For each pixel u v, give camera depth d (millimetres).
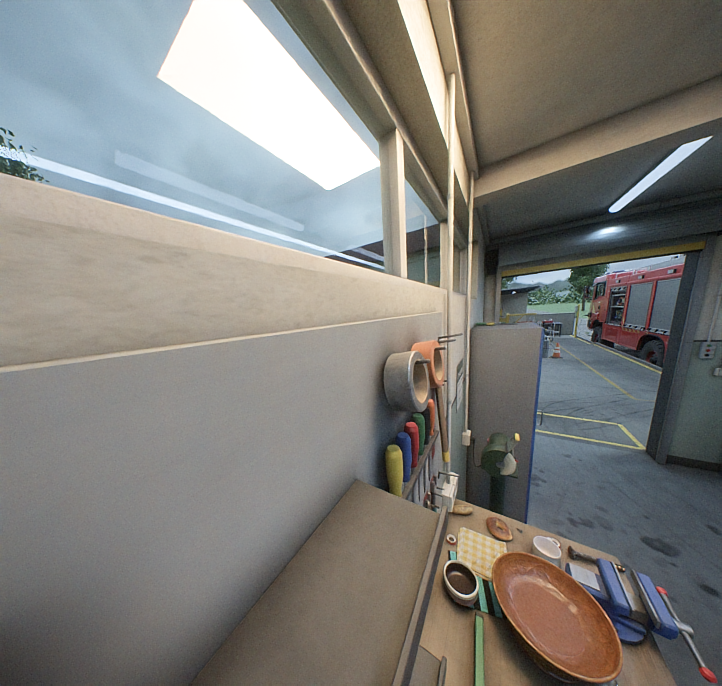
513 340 1643
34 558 101
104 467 118
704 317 2172
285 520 226
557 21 690
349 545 243
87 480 114
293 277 248
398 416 480
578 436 3107
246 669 161
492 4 639
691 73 893
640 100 999
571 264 2573
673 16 702
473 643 686
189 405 150
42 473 102
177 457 146
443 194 1193
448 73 758
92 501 115
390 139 686
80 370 110
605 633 618
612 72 863
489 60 785
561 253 2452
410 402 361
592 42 755
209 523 164
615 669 544
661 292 5771
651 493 2139
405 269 781
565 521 1938
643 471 2409
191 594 156
